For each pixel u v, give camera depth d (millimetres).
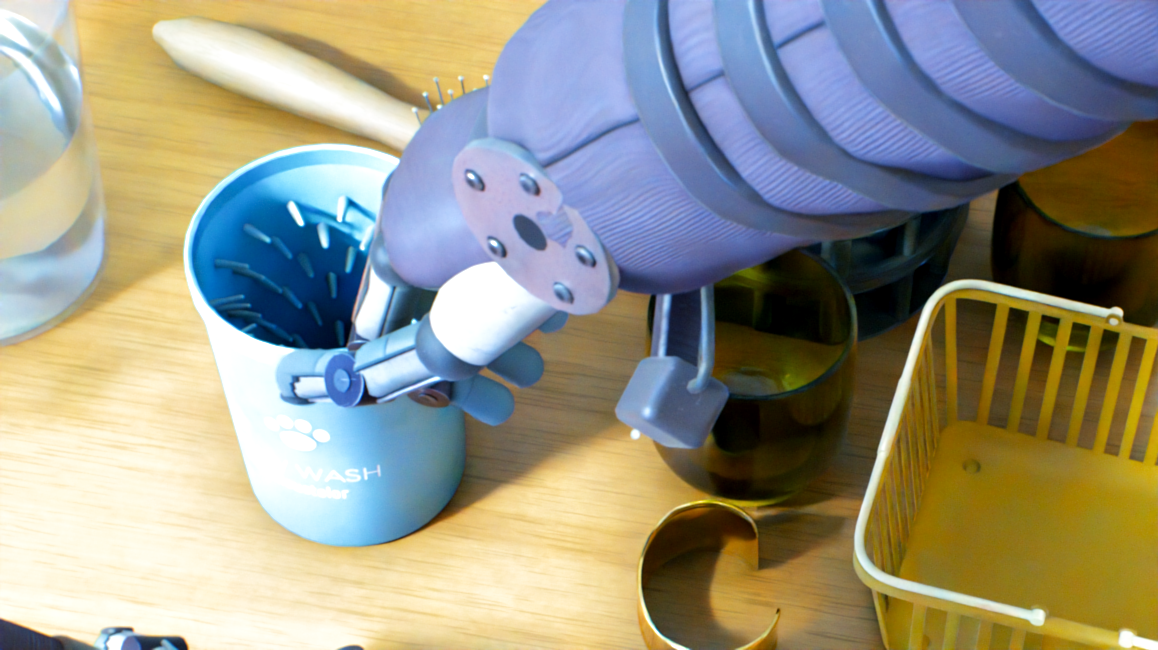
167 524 1041
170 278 1105
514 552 1044
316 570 1034
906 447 1083
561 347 1099
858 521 963
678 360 667
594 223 589
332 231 1011
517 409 1081
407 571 1036
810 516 1062
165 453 1059
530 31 603
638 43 542
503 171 598
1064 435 1091
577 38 572
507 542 1046
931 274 1128
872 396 1095
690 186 550
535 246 611
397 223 784
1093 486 1074
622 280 615
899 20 480
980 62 473
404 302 811
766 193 543
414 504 1029
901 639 1029
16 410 1065
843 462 1077
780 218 550
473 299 773
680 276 604
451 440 1023
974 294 1026
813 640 1031
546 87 579
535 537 1048
